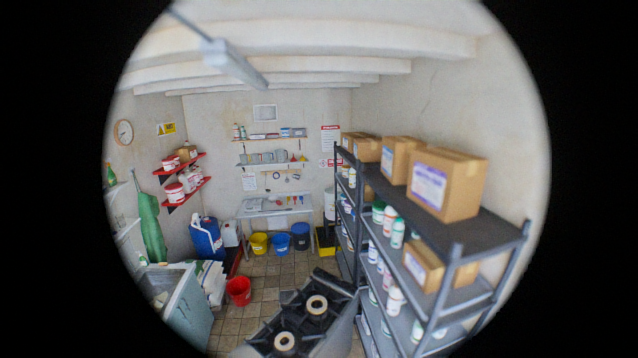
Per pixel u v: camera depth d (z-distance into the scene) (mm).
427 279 831
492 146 828
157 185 2002
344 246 2372
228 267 2560
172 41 652
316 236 3303
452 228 736
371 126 2288
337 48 810
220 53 616
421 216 835
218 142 2850
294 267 2774
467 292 824
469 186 747
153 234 1708
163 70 1155
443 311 724
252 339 1050
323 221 3434
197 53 733
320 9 644
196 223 2579
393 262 1066
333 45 767
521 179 693
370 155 1660
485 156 871
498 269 789
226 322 1924
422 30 789
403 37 787
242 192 3123
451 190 730
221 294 2091
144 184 1790
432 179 830
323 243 3071
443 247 637
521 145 685
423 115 1331
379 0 577
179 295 1313
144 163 1810
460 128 1015
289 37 723
